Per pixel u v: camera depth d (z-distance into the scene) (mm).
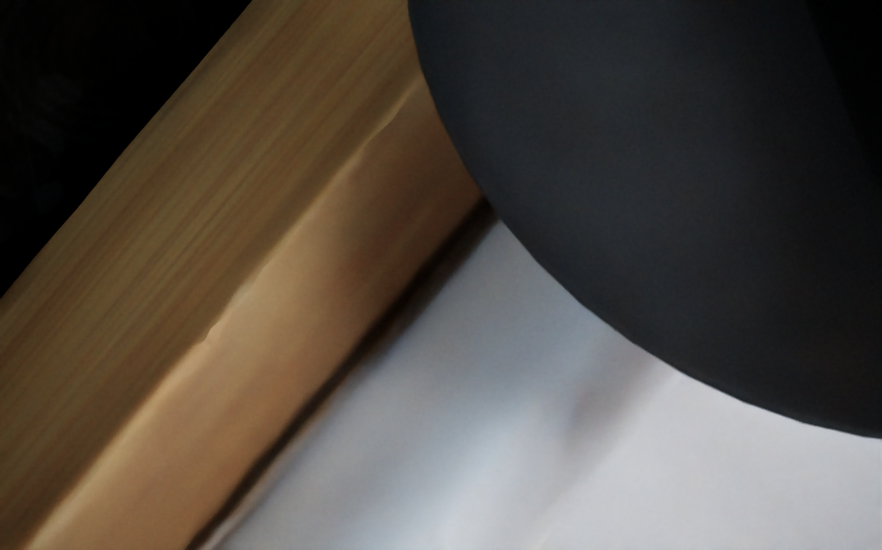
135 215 135
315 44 131
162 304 121
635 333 93
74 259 139
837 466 153
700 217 89
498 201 95
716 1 88
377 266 117
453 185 118
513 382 109
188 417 115
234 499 119
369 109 117
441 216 118
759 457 150
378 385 119
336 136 118
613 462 148
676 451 149
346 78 123
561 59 91
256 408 117
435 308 119
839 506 154
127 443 114
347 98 121
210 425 116
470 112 95
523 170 93
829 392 91
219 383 115
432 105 116
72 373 125
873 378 91
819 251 88
